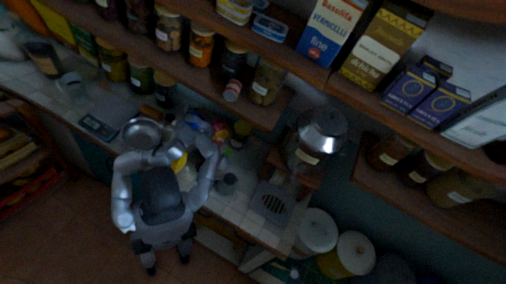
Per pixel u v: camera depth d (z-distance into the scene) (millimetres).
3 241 1684
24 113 1291
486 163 737
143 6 1006
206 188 977
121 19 1133
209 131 1222
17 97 1297
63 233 1753
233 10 773
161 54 1073
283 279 1563
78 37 1370
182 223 947
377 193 976
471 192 894
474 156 744
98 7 1079
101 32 1059
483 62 789
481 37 755
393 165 984
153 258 1475
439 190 971
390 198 969
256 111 1035
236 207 1245
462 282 1609
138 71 1355
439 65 728
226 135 1420
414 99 711
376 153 993
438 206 999
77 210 1853
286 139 1133
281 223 1241
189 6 790
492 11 506
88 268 1683
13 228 1721
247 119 1015
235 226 1195
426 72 687
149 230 887
